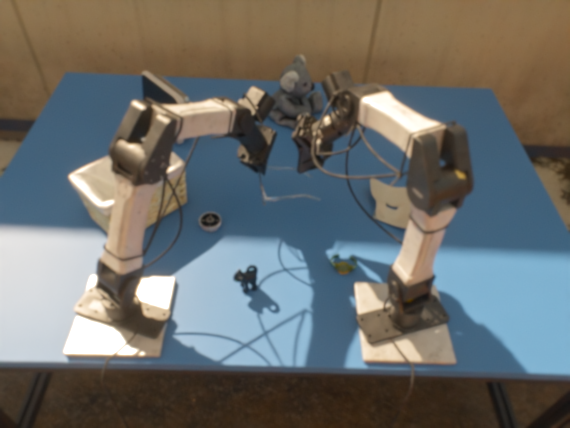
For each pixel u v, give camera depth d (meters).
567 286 1.141
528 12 1.989
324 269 1.146
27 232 1.189
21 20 2.078
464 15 2.001
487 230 1.256
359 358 0.991
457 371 0.983
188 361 0.972
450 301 1.098
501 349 1.019
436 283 1.131
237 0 1.984
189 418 1.658
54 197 1.275
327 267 1.150
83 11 2.039
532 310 1.090
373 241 1.213
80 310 1.017
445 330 1.030
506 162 1.453
